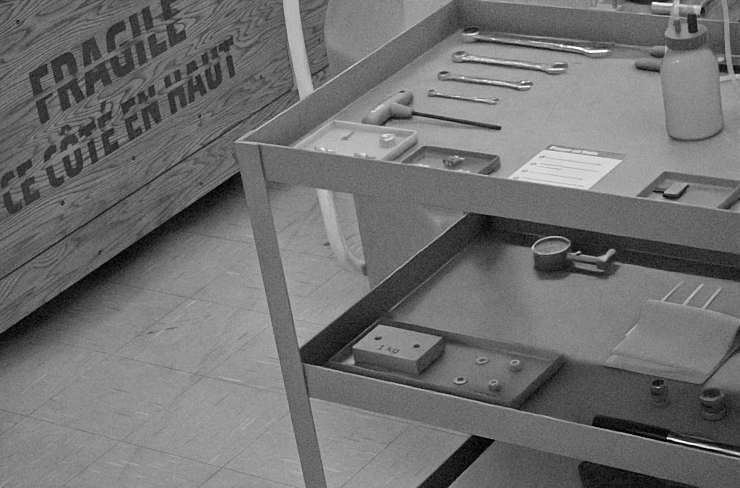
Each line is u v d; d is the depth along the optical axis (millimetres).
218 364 3776
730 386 2467
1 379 3858
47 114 3777
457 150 2433
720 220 2117
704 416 2409
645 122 2447
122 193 3968
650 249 2799
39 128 3767
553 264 2797
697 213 2130
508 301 2745
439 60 2731
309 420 2624
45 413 3716
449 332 2664
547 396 2513
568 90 2571
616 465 2354
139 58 3955
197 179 4140
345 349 2671
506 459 2926
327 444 3466
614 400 2480
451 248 2878
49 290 3843
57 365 3872
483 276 2821
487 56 2717
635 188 2292
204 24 4094
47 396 3771
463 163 2418
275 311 2570
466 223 2900
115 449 3563
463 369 2598
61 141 3816
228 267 4128
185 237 4287
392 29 3491
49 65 3766
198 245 4242
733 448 2313
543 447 2409
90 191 3896
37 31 3730
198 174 4140
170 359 3822
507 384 2548
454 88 2636
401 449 3415
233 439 3530
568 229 2867
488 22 2788
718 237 2128
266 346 3808
